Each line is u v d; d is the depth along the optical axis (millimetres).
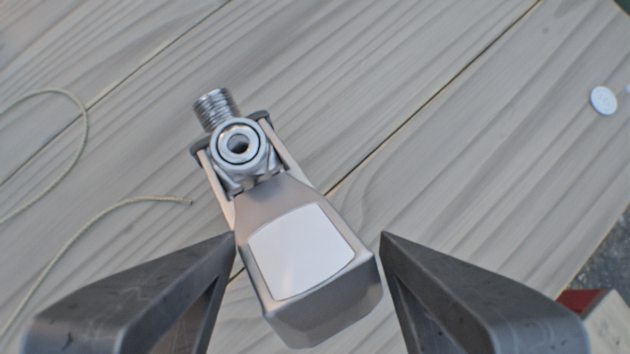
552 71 296
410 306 120
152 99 276
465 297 85
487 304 81
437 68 291
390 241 132
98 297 81
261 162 160
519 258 263
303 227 141
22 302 239
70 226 254
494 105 287
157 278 94
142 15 291
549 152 281
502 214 269
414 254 115
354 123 278
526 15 307
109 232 254
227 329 245
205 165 189
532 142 282
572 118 288
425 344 110
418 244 125
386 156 274
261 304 121
